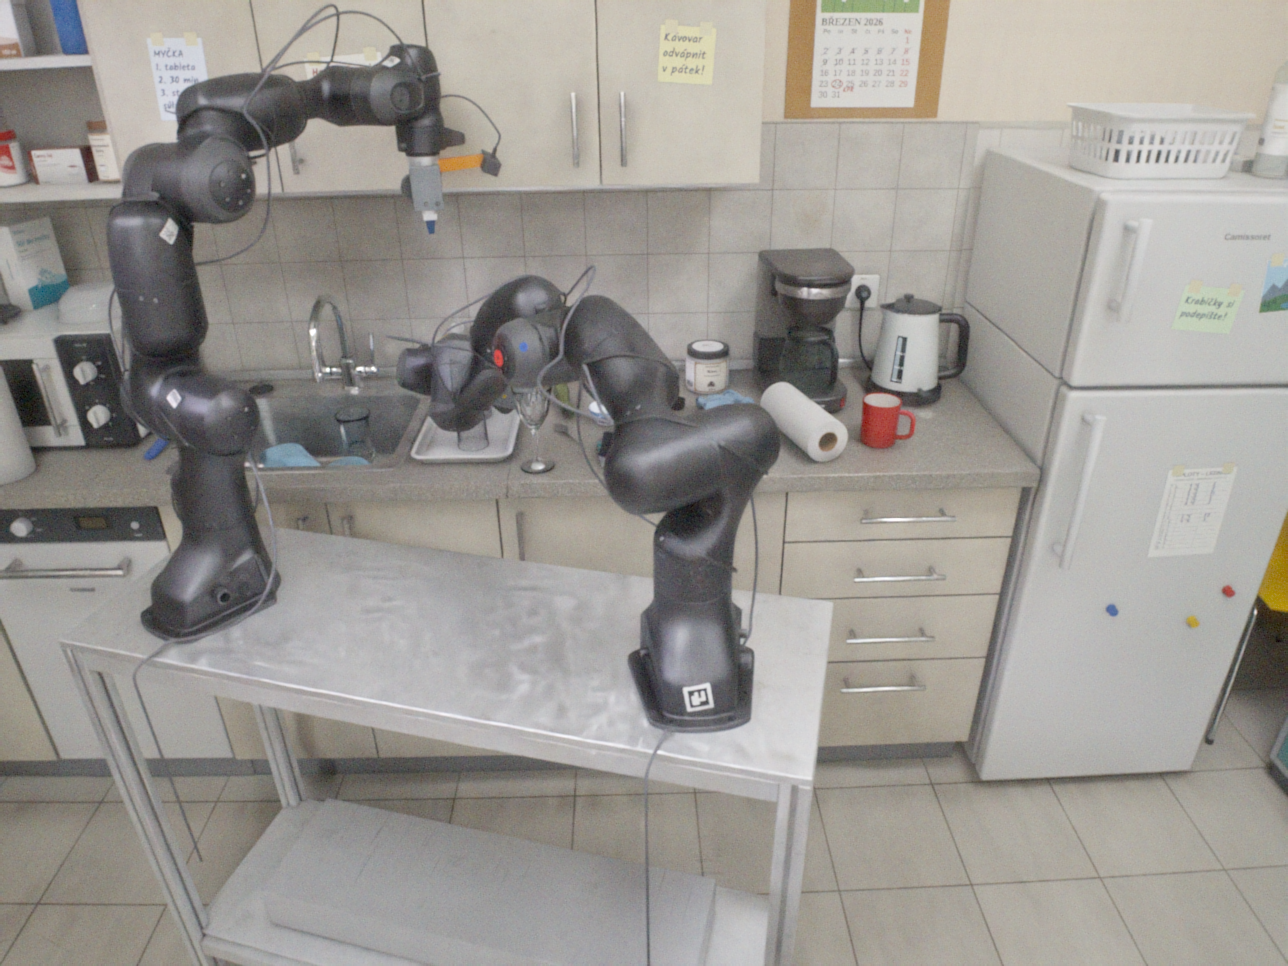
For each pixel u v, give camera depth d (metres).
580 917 1.638
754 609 1.427
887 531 1.905
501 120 1.726
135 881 1.990
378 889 1.692
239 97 1.239
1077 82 2.032
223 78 1.244
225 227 2.124
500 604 1.446
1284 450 1.776
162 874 1.625
